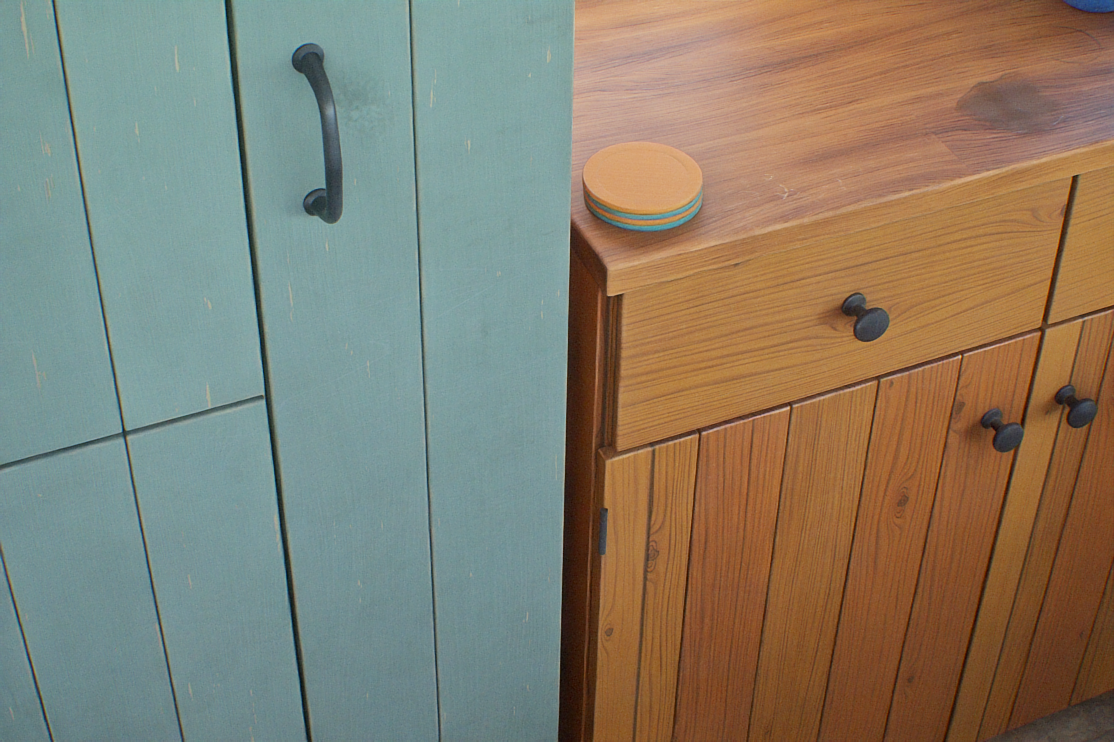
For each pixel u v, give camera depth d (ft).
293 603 4.897
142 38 3.709
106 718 4.855
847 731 6.471
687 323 4.930
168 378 4.259
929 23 5.527
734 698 6.064
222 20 3.758
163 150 3.889
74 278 3.992
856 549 5.831
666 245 4.697
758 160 4.977
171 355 4.223
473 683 5.359
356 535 4.806
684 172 4.800
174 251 4.055
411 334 4.469
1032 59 5.388
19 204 3.826
